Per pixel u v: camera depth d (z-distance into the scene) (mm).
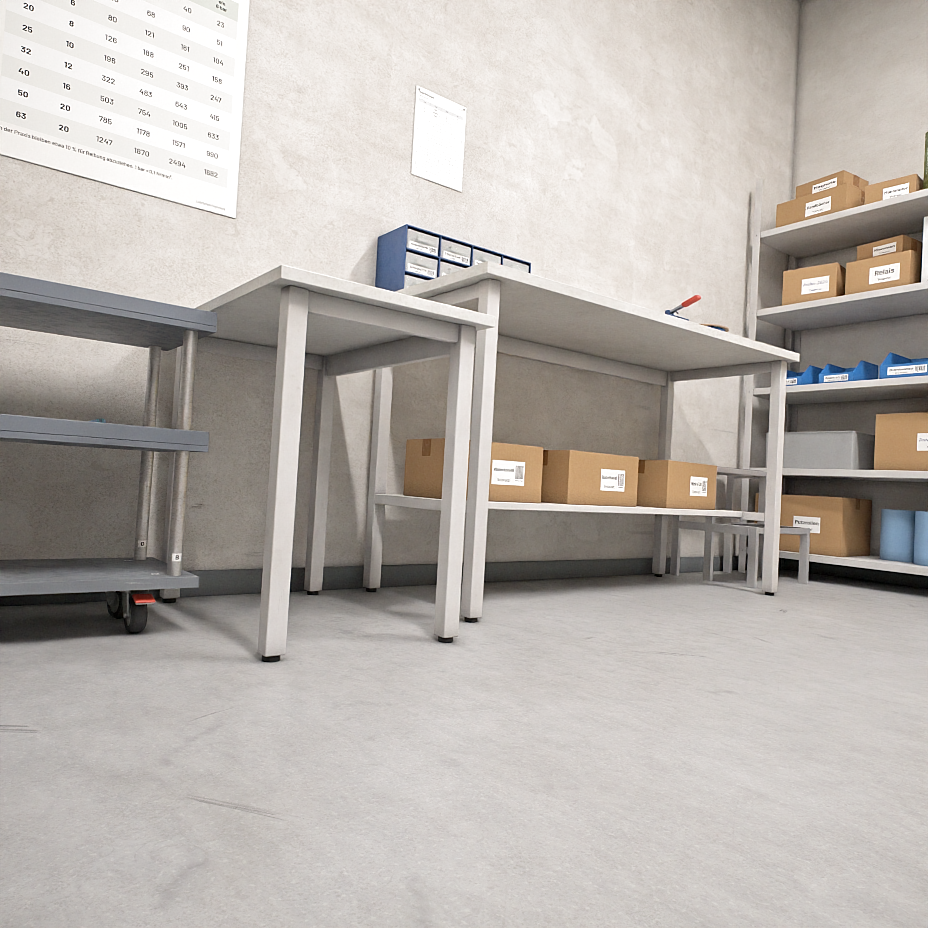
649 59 3126
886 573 3344
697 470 2685
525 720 1084
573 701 1195
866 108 3568
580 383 2887
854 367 3529
